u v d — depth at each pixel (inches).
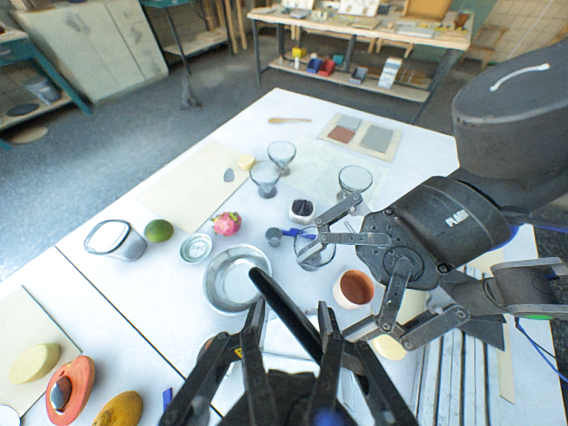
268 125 36.20
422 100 88.35
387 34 69.70
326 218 8.13
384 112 97.16
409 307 17.98
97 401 14.46
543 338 16.68
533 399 14.46
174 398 4.03
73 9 80.12
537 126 3.81
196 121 92.69
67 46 82.94
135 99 105.87
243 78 121.88
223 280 19.52
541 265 11.99
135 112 97.75
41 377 14.97
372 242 6.87
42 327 17.11
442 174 28.47
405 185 27.20
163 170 29.11
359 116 37.99
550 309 10.88
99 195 65.65
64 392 13.46
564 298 46.37
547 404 14.31
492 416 12.76
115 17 91.33
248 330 5.68
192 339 16.70
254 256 20.11
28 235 56.72
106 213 24.51
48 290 19.09
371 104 101.98
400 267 6.33
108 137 85.23
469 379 13.84
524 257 20.96
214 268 18.81
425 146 32.37
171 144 82.16
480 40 132.78
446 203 5.59
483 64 129.25
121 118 94.43
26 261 52.09
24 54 73.17
